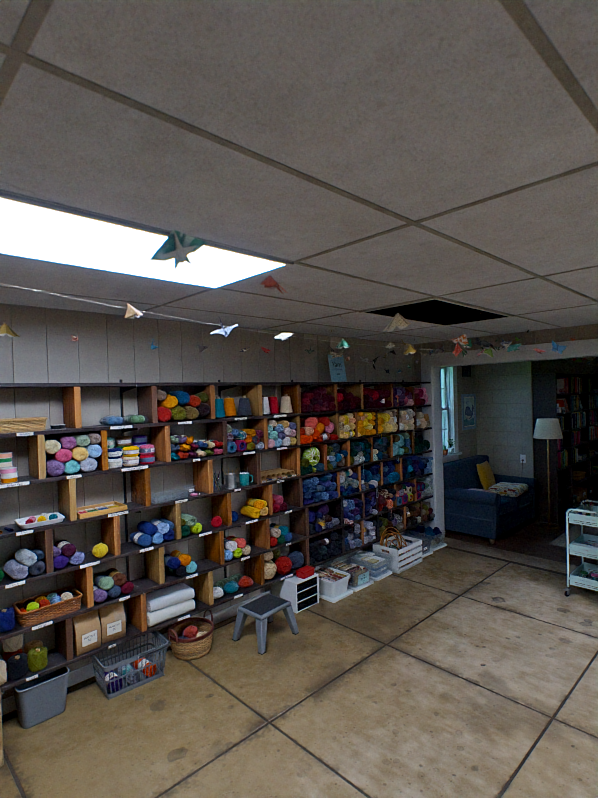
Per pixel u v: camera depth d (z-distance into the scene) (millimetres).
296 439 4126
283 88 896
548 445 6142
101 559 2939
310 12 719
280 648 3398
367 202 1439
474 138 1094
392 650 3330
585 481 7341
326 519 4386
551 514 6351
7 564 2700
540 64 849
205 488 3525
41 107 933
